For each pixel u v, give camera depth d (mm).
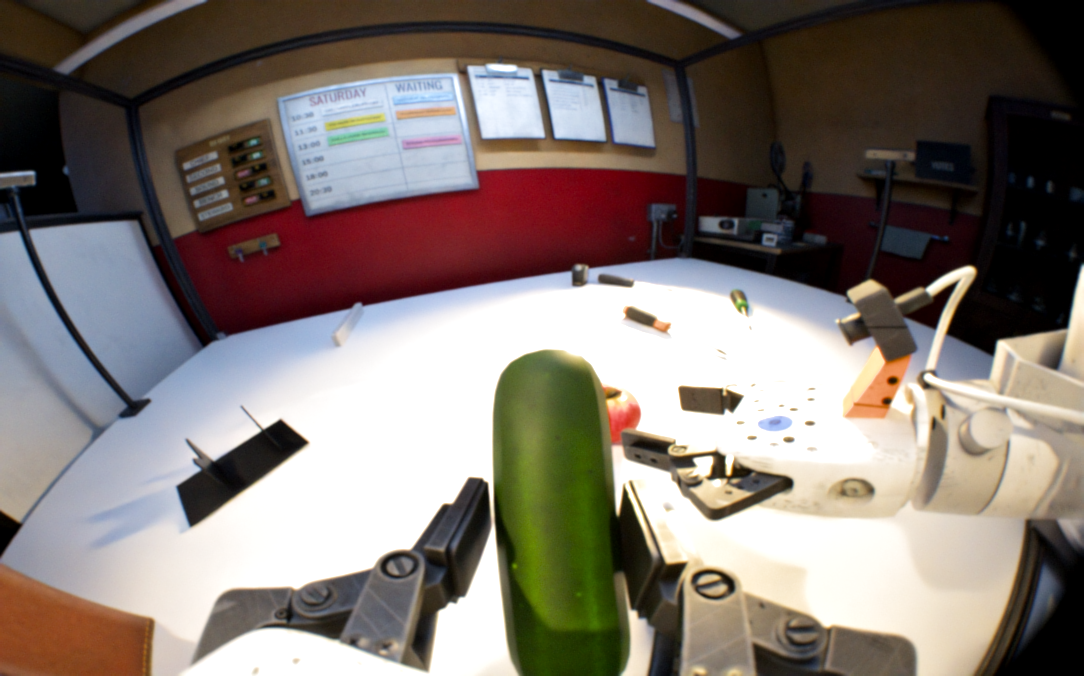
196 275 713
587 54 565
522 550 60
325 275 830
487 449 246
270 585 116
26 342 200
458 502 70
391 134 641
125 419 327
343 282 856
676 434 215
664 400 262
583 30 504
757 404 116
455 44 511
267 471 228
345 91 538
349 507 193
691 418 228
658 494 164
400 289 912
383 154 669
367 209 756
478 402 316
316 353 513
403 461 242
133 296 511
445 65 551
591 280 743
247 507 187
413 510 189
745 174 913
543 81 595
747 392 144
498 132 671
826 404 79
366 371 421
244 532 160
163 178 523
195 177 550
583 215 901
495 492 81
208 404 367
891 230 434
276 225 712
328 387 387
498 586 122
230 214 643
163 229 510
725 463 104
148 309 564
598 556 54
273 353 544
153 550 118
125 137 395
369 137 631
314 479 224
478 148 720
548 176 805
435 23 379
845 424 61
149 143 443
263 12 305
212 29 287
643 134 729
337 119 582
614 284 672
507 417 89
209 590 99
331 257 806
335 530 170
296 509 189
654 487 171
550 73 579
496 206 831
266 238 711
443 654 78
